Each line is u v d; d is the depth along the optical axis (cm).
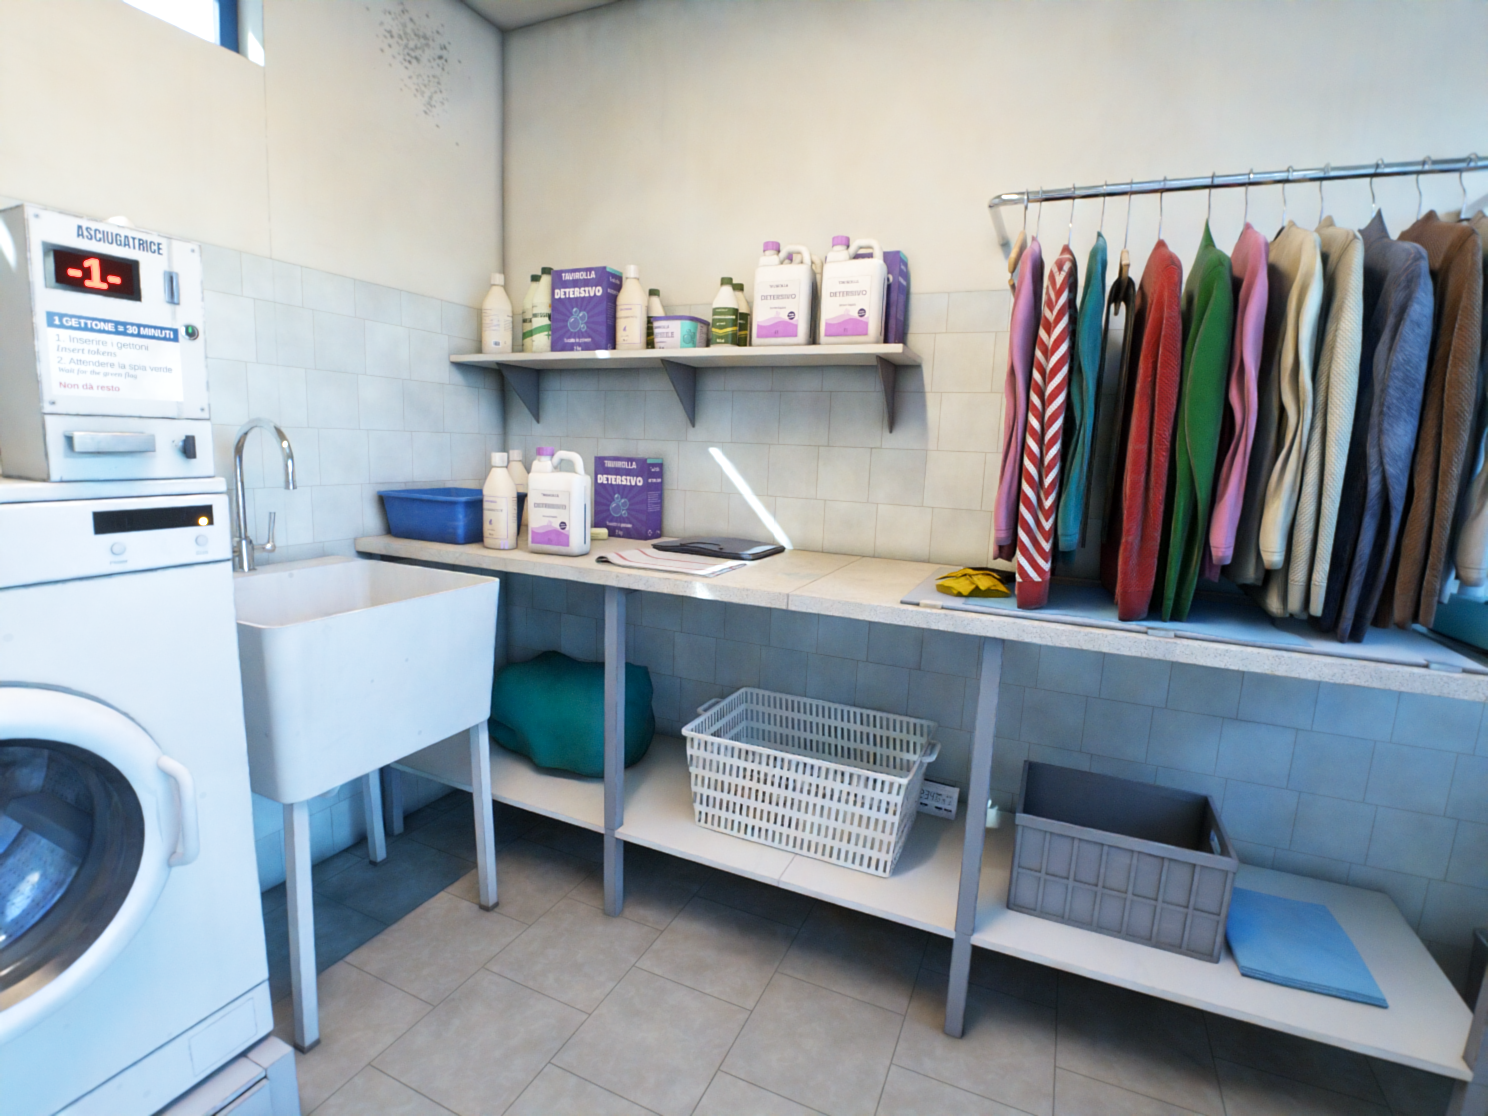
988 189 175.1
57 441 85.8
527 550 187.7
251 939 114.6
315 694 127.9
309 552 186.1
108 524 91.4
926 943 174.3
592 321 206.1
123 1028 98.0
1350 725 157.3
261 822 180.6
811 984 159.5
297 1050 135.4
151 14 141.3
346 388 191.0
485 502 186.7
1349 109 144.1
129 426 92.7
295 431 179.3
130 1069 99.3
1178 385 118.2
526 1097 128.4
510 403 244.3
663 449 221.7
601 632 240.5
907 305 186.1
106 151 137.6
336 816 200.7
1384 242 114.1
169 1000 103.5
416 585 180.5
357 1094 126.9
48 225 82.8
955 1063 139.3
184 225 151.9
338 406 189.4
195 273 98.2
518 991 153.9
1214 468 118.5
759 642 216.4
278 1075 115.6
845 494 199.5
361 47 184.3
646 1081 132.9
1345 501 114.7
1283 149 149.7
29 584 85.5
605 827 177.1
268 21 162.4
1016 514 137.7
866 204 187.7
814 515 204.1
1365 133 143.6
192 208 152.9
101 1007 95.3
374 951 163.6
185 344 98.1
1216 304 113.9
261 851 181.2
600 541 209.5
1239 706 166.1
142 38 140.5
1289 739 162.7
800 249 178.6
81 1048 93.3
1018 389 127.7
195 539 101.3
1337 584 116.4
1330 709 158.6
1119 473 145.9
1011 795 190.9
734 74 197.9
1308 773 161.9
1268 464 119.7
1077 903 144.5
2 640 82.8
